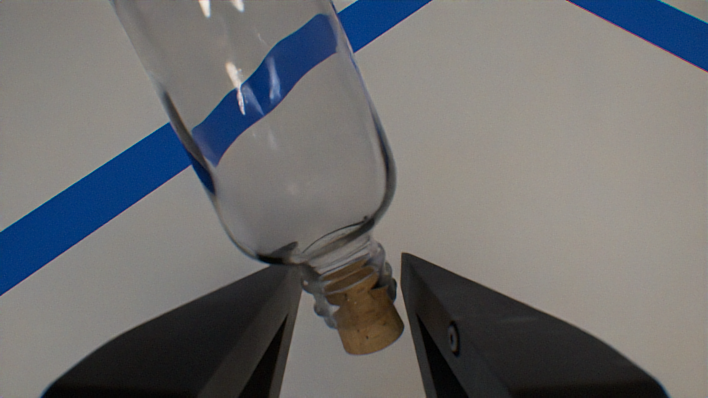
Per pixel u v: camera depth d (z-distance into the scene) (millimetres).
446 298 107
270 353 120
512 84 283
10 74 323
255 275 123
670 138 256
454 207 247
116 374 76
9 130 298
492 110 275
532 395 71
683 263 223
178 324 94
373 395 206
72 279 244
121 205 263
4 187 276
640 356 205
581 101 273
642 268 223
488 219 242
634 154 253
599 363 78
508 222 240
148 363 79
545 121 268
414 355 212
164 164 275
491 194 249
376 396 205
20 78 320
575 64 287
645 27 297
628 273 223
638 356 205
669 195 240
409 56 301
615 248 229
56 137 292
